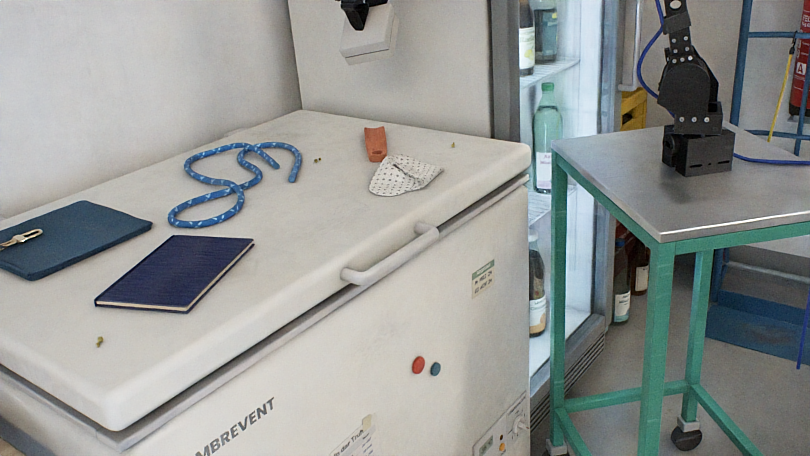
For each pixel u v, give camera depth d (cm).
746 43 211.6
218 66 166.2
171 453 87.0
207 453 91.4
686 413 182.3
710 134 124.9
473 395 143.6
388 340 117.3
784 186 121.4
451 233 127.5
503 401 154.6
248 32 170.9
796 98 216.3
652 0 245.2
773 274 241.8
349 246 106.9
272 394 98.6
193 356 86.3
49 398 89.9
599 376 217.0
